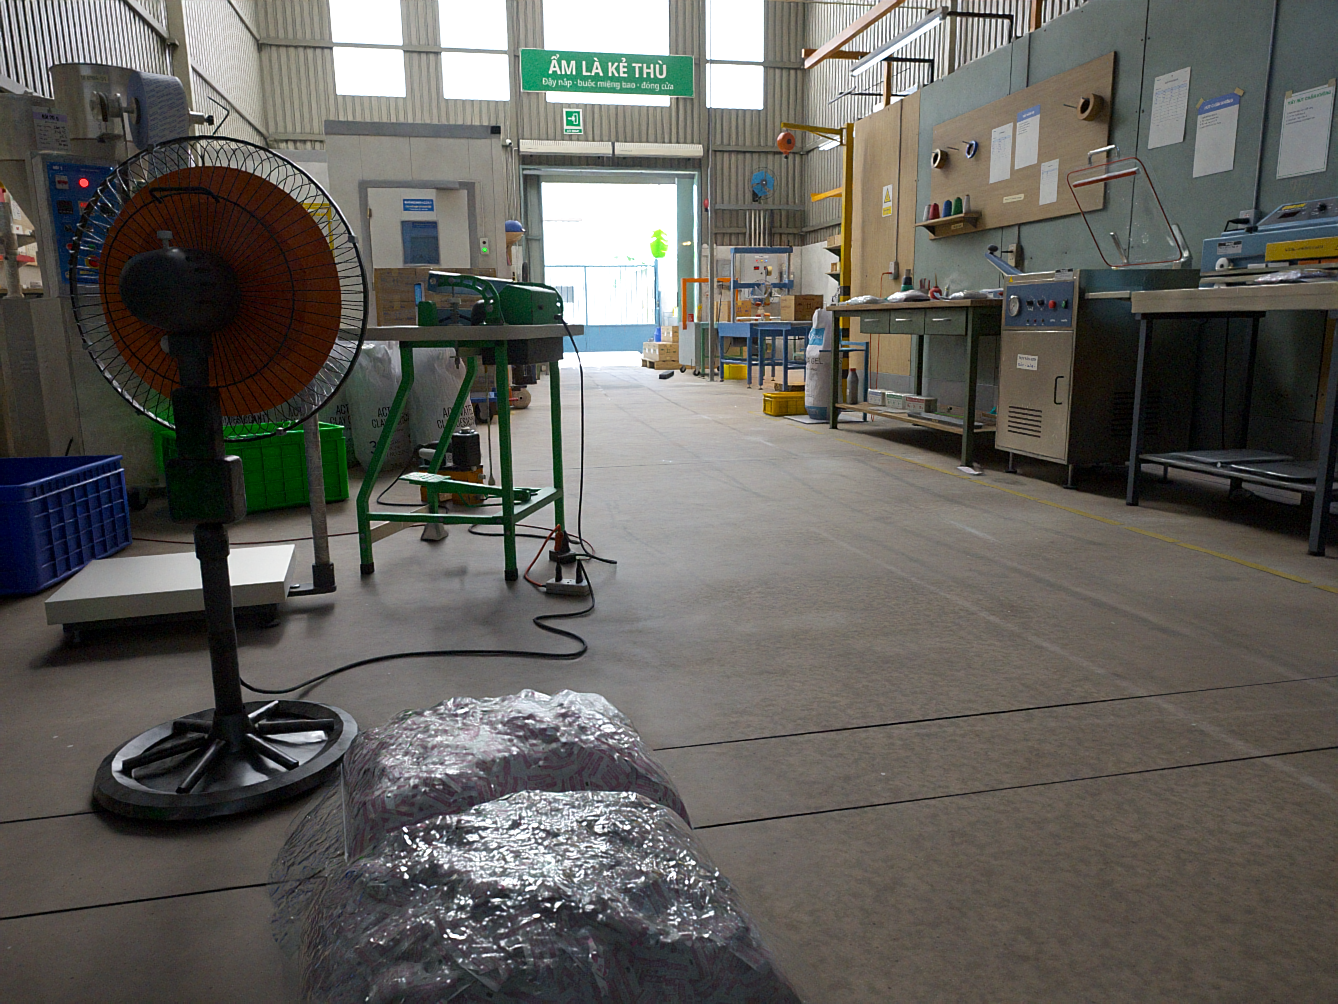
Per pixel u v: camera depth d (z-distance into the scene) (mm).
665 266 20168
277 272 1521
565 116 15046
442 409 4530
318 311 1535
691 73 15308
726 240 15977
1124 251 4253
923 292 5632
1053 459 3968
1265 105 3573
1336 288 2672
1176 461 3371
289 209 1508
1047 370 3974
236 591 2226
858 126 7128
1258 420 3683
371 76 14373
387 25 14294
